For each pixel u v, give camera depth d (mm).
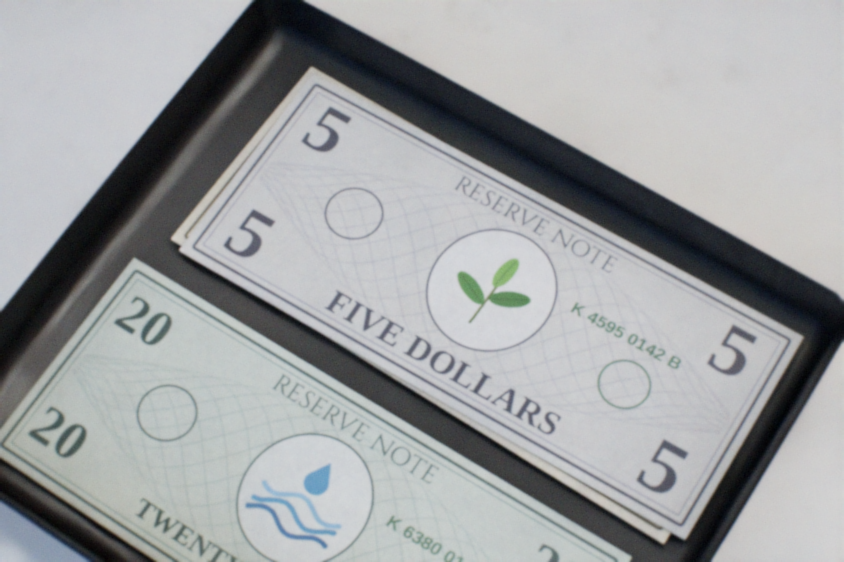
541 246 506
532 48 540
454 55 539
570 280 502
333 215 511
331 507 475
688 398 487
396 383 493
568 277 502
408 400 490
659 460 479
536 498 478
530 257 505
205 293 504
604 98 532
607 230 512
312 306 499
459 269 503
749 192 519
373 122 524
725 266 502
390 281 502
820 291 487
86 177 523
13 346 494
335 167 517
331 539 471
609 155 524
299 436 484
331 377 493
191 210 515
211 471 480
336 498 476
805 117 529
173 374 491
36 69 539
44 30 544
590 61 538
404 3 547
